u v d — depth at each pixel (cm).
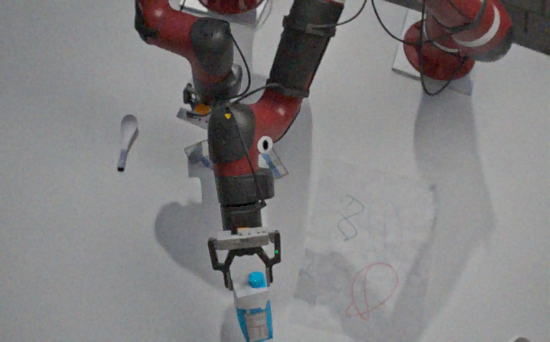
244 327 118.0
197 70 122.3
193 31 115.7
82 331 129.8
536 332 134.9
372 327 133.9
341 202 146.6
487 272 140.8
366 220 144.9
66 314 131.2
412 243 143.0
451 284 139.1
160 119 153.7
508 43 124.8
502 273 140.9
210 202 144.7
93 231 139.9
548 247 144.3
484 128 158.0
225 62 120.0
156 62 161.1
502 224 146.4
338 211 145.5
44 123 151.4
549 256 143.3
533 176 152.7
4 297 131.8
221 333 131.6
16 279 133.8
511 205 148.7
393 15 172.8
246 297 113.2
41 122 151.5
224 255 139.3
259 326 117.3
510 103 162.1
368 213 145.7
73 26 165.1
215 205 144.5
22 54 160.2
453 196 148.9
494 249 143.4
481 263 141.7
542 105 162.6
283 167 149.4
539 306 137.7
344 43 167.2
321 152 152.1
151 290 134.8
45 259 136.3
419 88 162.2
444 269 140.6
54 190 143.7
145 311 132.7
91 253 137.6
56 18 166.1
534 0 285.8
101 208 142.5
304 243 141.6
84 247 138.1
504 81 165.2
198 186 146.3
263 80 160.4
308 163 150.6
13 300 131.6
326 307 135.3
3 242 137.3
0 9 166.8
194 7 168.3
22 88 155.6
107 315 131.7
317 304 135.5
